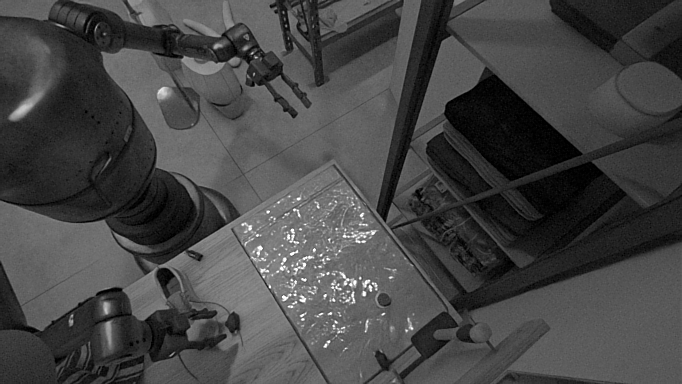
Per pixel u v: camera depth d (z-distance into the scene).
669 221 0.459
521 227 0.825
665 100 0.527
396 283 1.075
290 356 0.995
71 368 0.970
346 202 1.174
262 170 2.113
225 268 1.088
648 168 0.553
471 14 0.677
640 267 0.496
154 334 0.748
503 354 0.513
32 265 1.885
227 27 2.470
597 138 0.573
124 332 0.683
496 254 1.141
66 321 0.734
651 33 0.607
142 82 2.354
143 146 1.055
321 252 1.109
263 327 1.024
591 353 0.375
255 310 1.042
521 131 0.757
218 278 1.076
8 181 0.775
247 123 2.238
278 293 1.060
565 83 0.615
